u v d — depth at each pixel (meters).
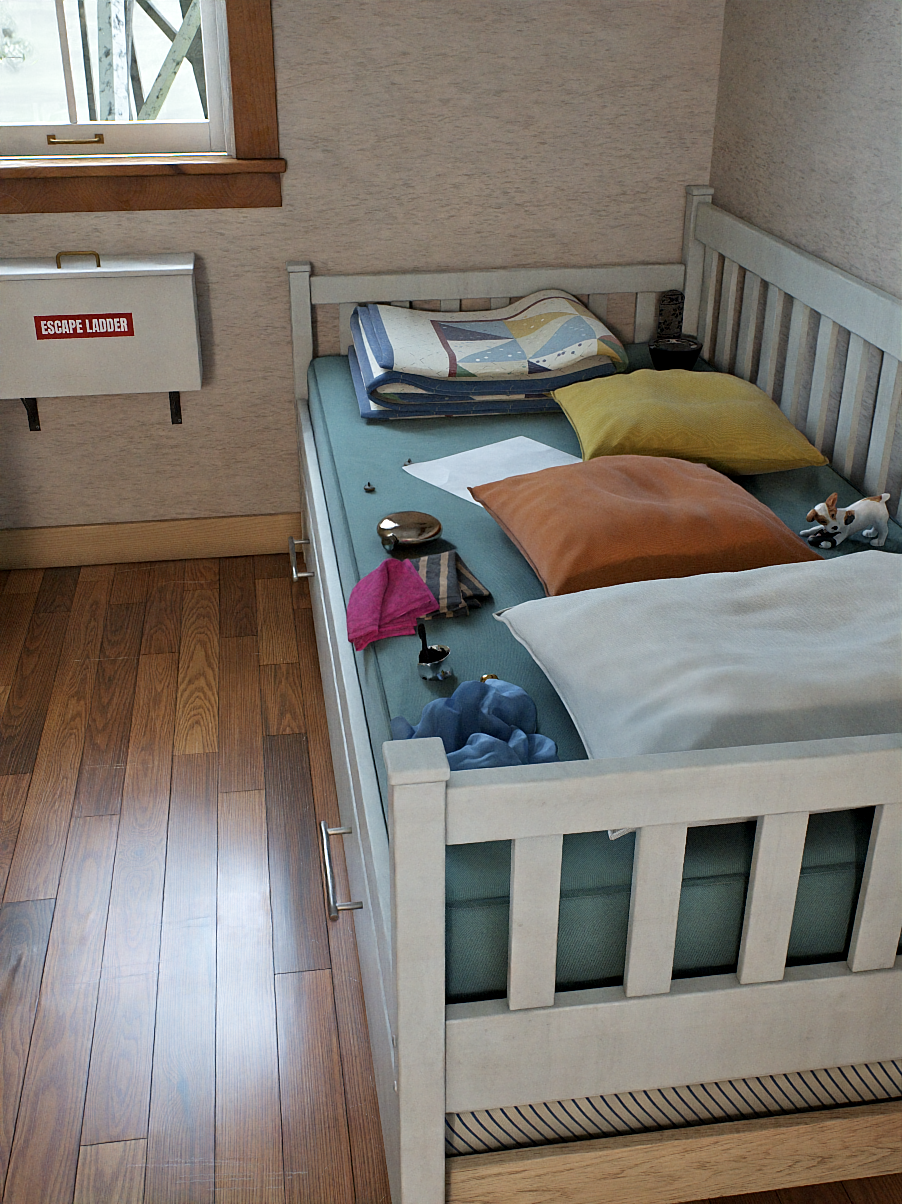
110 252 2.790
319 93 2.709
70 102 2.719
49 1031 1.750
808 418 2.365
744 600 1.463
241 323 2.901
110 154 2.771
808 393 2.470
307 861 2.079
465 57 2.721
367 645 1.681
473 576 1.785
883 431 2.085
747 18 2.638
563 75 2.767
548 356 2.458
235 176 2.743
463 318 2.740
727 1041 1.268
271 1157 1.566
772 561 1.713
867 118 2.166
